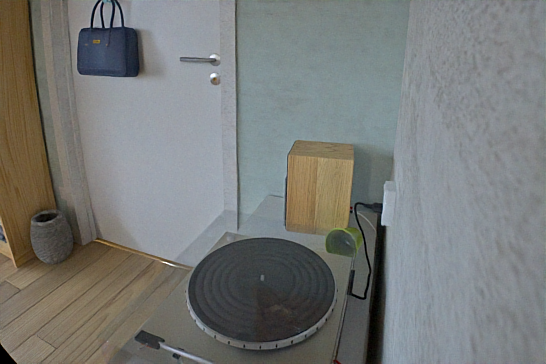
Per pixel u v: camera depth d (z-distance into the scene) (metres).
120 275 1.413
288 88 1.073
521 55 0.119
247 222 0.992
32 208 1.448
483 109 0.164
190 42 1.226
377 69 0.976
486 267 0.130
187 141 1.339
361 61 0.985
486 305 0.122
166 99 1.320
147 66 1.310
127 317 1.180
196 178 1.371
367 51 0.972
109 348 1.029
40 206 1.492
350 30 0.972
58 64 1.378
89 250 1.566
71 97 1.455
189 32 1.218
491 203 0.137
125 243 1.614
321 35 1.001
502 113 0.136
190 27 1.211
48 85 1.396
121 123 1.424
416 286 0.297
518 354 0.086
